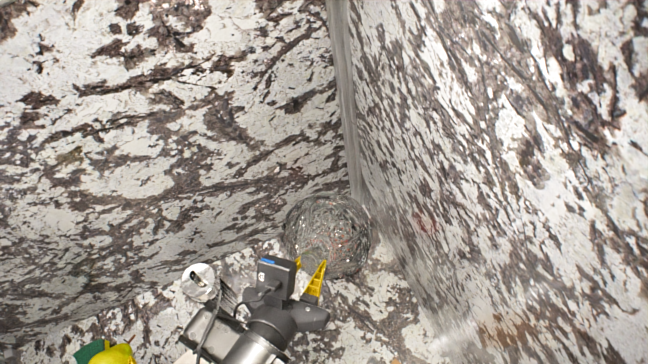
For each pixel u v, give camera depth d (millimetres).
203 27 497
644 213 221
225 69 559
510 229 376
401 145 566
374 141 681
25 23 399
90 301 851
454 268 567
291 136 723
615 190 235
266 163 751
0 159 505
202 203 761
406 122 513
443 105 402
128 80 506
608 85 210
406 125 517
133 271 834
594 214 261
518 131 305
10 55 416
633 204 226
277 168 776
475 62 320
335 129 759
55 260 703
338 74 634
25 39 411
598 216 258
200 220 798
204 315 469
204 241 860
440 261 613
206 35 507
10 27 395
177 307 900
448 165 449
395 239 829
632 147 211
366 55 546
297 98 659
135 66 496
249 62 567
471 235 467
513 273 405
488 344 558
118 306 909
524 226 351
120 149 584
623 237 243
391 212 770
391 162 641
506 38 273
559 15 222
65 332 886
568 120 250
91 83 486
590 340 319
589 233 273
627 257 246
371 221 966
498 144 338
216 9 486
